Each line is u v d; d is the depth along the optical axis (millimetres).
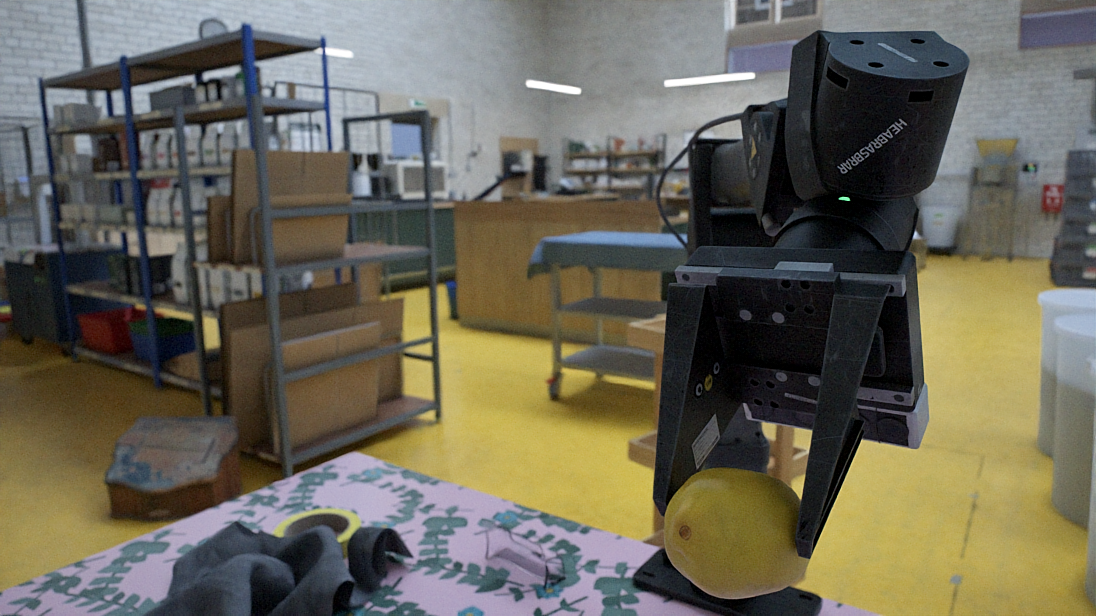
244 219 2794
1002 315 5830
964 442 3101
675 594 743
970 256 9968
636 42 12744
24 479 2874
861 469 2846
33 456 3123
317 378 2946
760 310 308
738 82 11799
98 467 2995
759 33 11526
